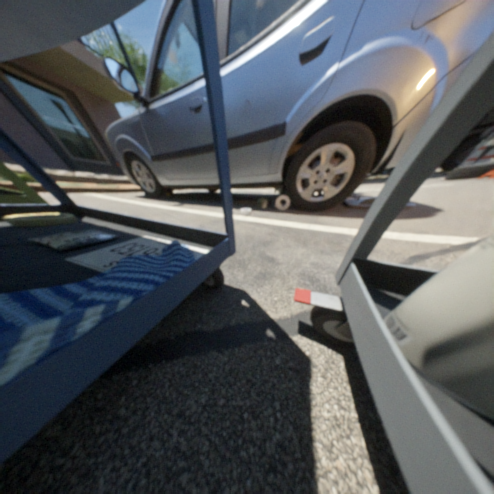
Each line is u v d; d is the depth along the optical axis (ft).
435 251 1.852
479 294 0.333
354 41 2.547
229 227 0.920
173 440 0.600
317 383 0.713
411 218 3.081
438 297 0.382
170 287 0.587
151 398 0.691
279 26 2.900
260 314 1.029
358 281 0.554
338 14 2.546
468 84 0.392
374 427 0.632
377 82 2.561
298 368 0.756
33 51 0.980
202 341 0.874
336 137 3.024
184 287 0.663
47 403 0.385
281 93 3.057
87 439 0.637
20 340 0.322
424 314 0.406
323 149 3.196
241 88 3.324
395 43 2.425
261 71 3.082
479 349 0.351
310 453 0.574
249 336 0.892
